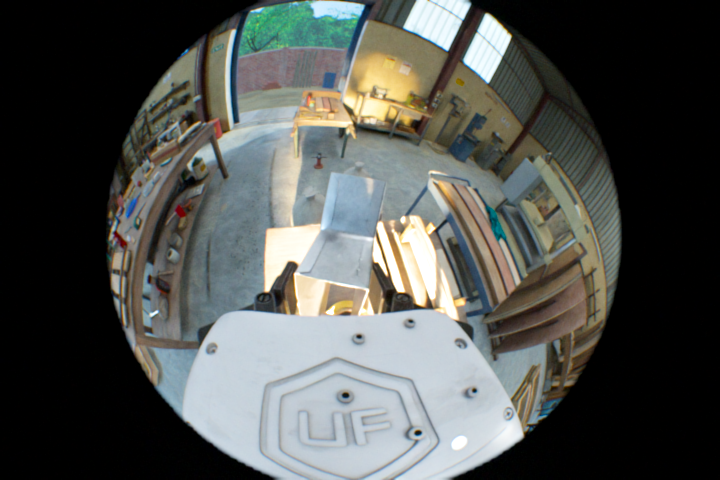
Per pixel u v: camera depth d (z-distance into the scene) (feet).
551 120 4.715
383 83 6.920
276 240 1.692
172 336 1.165
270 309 0.215
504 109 7.733
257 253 3.769
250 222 4.142
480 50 3.097
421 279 1.807
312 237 1.829
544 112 5.084
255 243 3.886
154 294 1.297
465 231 2.452
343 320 0.164
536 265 2.390
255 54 7.955
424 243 1.861
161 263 1.824
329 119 4.946
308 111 5.155
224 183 4.550
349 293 1.596
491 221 2.694
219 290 2.912
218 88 3.481
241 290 3.153
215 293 2.825
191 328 1.985
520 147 11.021
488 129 10.354
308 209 3.328
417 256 1.796
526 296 3.179
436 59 4.978
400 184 6.798
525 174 2.117
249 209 4.343
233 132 6.521
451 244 5.511
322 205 3.511
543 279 2.702
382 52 4.813
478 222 2.569
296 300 0.353
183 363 1.171
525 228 3.411
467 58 4.338
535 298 2.421
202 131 2.330
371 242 0.463
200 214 3.654
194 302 2.405
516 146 11.340
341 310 1.385
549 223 4.164
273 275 1.484
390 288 0.300
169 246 2.168
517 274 2.222
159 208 1.270
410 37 3.614
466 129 9.695
